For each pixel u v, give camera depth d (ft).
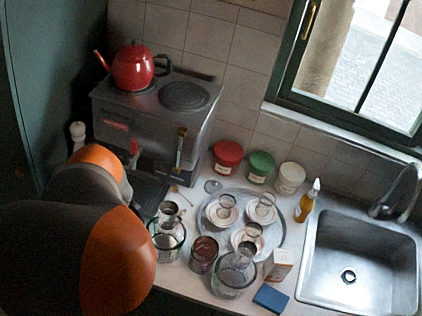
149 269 1.228
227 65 3.760
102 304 1.101
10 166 3.471
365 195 4.423
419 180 3.203
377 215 4.288
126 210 1.441
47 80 3.089
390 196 4.299
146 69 3.209
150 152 3.538
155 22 3.619
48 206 1.180
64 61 3.263
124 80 3.199
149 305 4.129
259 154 4.324
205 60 3.792
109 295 1.102
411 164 3.489
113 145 3.655
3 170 3.595
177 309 4.005
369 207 4.392
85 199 1.506
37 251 1.030
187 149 3.362
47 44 2.852
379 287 4.189
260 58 3.588
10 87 2.565
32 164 3.321
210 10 3.362
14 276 1.007
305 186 4.472
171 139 3.333
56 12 2.769
